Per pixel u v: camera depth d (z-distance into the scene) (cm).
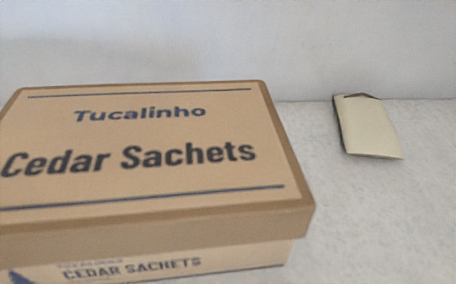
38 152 15.3
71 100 18.8
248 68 28.2
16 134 16.3
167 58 26.9
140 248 13.5
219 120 17.9
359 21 26.2
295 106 30.1
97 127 16.9
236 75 28.6
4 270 13.8
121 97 19.3
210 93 20.1
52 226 12.2
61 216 12.6
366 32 26.9
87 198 13.3
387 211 20.9
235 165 15.1
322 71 29.1
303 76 29.3
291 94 30.6
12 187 13.6
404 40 27.7
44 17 23.8
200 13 24.6
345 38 27.1
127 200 13.3
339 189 22.2
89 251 13.1
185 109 18.6
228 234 13.8
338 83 30.2
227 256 15.7
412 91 31.6
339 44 27.4
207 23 25.2
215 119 17.9
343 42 27.3
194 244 13.9
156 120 17.6
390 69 29.6
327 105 30.4
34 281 14.8
